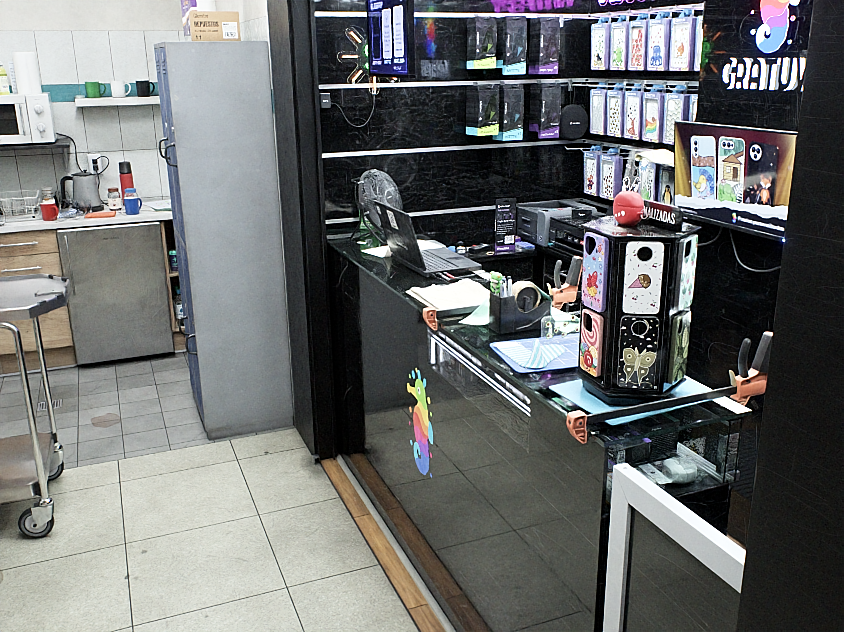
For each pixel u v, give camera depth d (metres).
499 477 2.075
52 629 2.560
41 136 4.415
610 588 1.610
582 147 3.951
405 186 3.654
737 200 2.647
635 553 1.529
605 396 1.729
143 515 3.197
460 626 2.482
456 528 2.408
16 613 2.637
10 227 4.348
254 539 3.027
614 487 1.550
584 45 3.802
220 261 3.604
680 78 3.247
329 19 3.325
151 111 4.965
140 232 4.610
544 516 1.869
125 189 4.763
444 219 3.774
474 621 2.367
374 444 3.118
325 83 3.391
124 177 4.862
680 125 2.829
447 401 2.346
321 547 2.972
